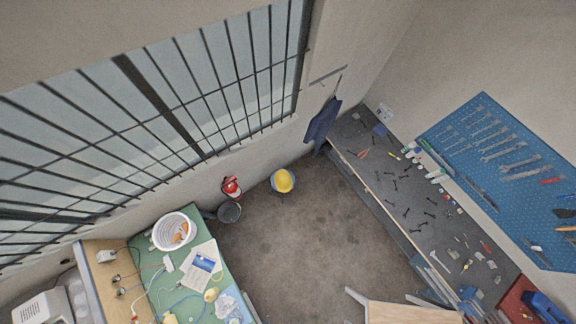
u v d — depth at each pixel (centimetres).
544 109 130.0
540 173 146.7
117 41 62.9
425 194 221.1
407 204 215.0
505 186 170.6
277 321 235.3
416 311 186.3
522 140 147.3
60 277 162.4
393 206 212.9
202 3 68.1
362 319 242.8
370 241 278.2
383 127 249.2
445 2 143.9
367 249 273.9
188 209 195.0
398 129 237.7
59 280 161.6
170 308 159.8
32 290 157.8
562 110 123.9
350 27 125.9
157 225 163.6
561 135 129.6
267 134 183.1
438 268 192.9
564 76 116.6
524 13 117.1
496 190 178.4
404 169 230.1
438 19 152.3
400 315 184.0
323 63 140.8
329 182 306.4
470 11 135.6
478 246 204.0
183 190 172.2
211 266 177.8
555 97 123.6
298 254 264.5
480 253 198.1
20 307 140.4
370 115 256.5
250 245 264.0
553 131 131.7
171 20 66.8
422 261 218.7
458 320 186.2
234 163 189.0
